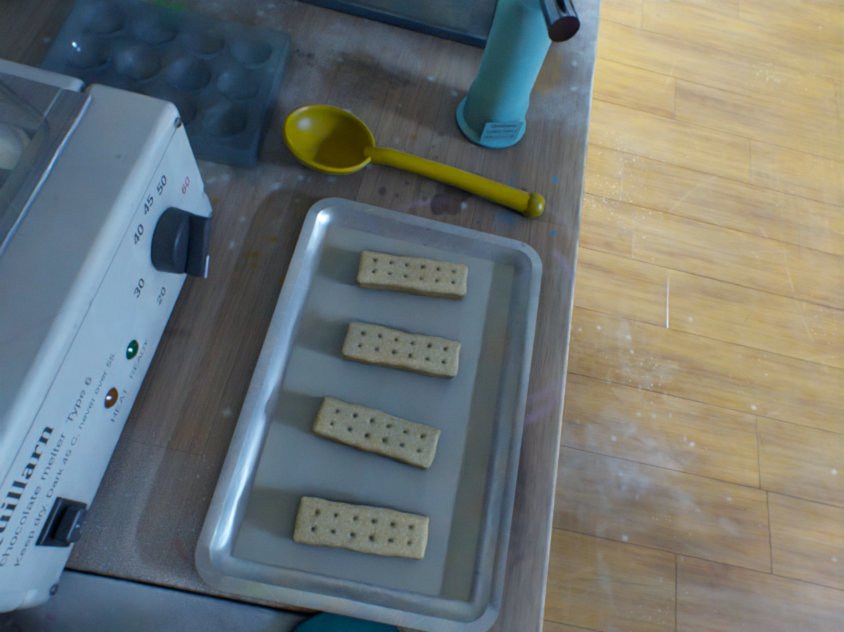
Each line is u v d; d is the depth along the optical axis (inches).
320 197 16.80
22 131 11.04
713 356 57.69
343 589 12.74
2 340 9.54
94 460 11.99
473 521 13.75
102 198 10.80
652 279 60.24
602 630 46.24
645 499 50.95
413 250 16.42
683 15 77.80
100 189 10.87
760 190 67.41
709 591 48.67
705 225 64.14
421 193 17.38
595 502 50.19
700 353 57.60
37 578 10.88
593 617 46.52
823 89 75.98
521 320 15.83
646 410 54.31
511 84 16.28
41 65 17.17
